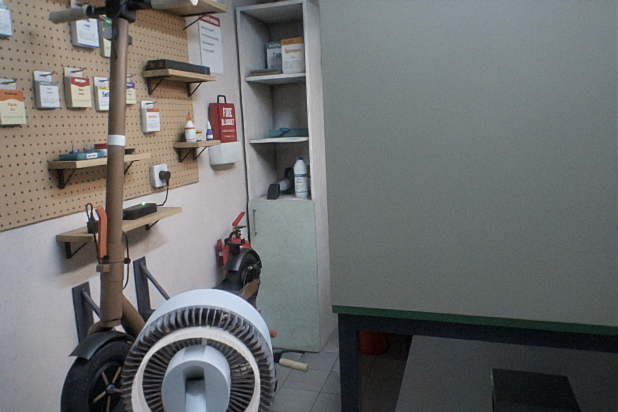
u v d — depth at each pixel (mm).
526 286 971
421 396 1867
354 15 983
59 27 1454
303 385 2418
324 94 1030
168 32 1992
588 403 1773
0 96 1245
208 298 907
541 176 928
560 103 896
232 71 2569
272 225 2694
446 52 942
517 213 953
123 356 1256
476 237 985
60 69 1459
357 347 1140
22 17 1332
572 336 976
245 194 2734
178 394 804
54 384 1459
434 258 1019
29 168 1357
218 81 2423
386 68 982
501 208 960
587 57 870
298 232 2654
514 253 968
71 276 1520
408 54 964
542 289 963
